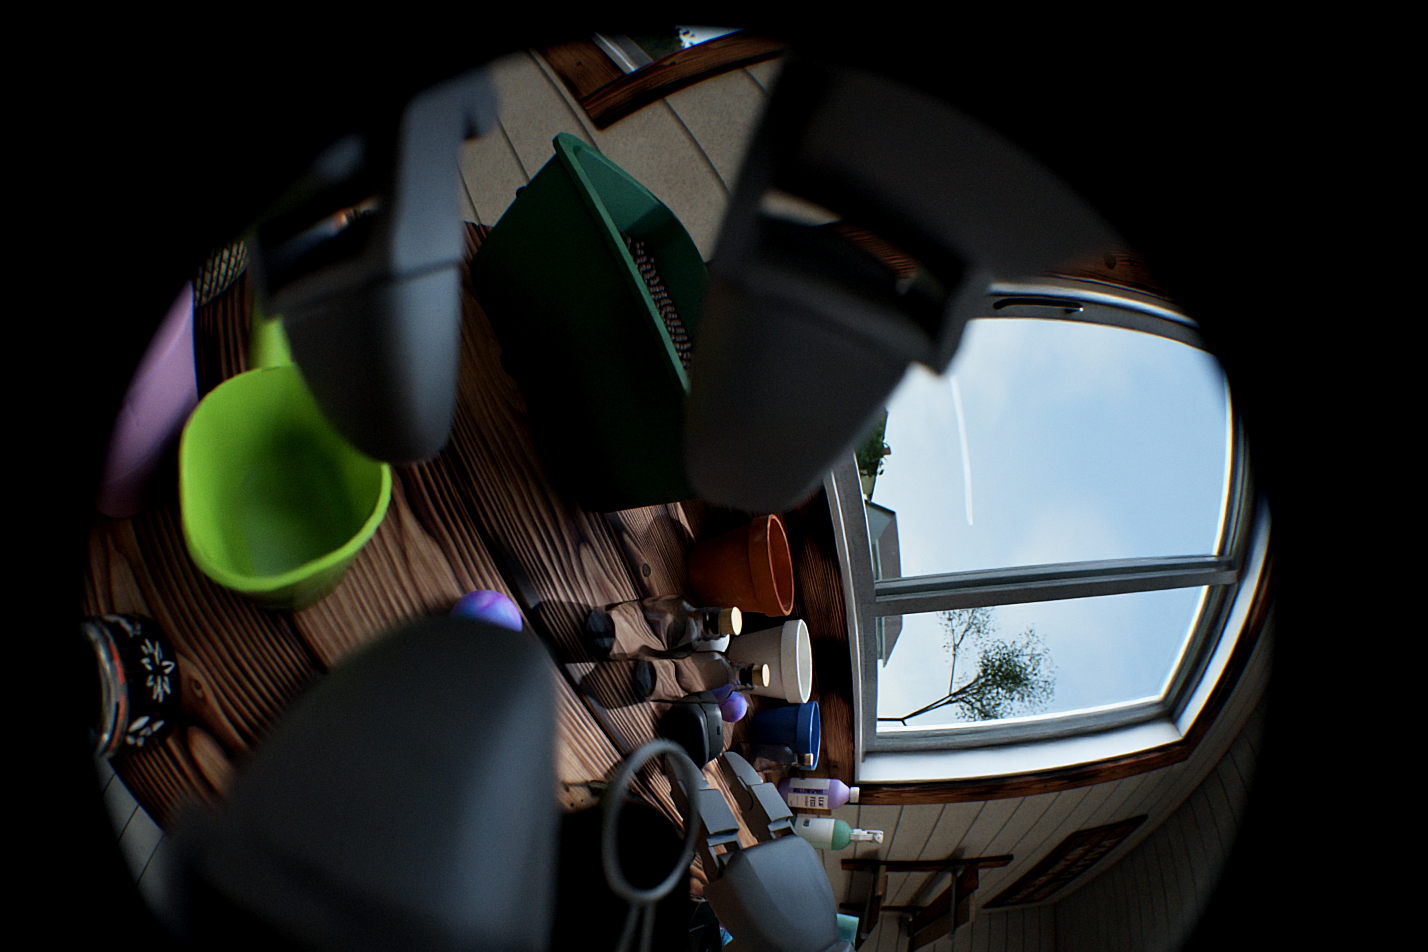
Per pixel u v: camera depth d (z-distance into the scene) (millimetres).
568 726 206
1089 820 445
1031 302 134
